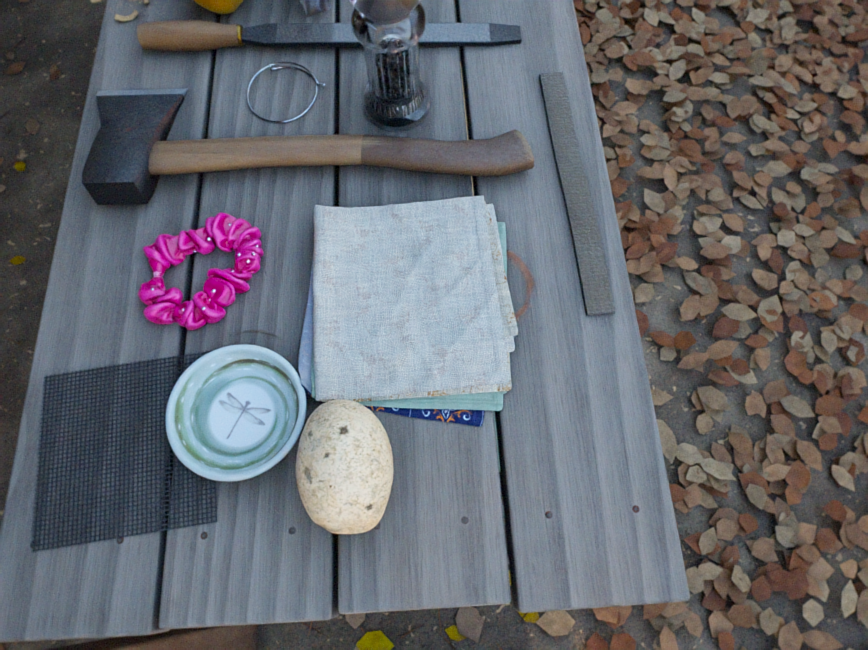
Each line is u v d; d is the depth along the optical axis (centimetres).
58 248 50.4
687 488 123.3
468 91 56.2
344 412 38.9
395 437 44.2
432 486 42.9
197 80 57.0
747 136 170.3
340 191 52.2
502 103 55.5
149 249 48.4
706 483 126.1
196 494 42.7
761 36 188.6
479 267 47.7
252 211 51.5
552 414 44.7
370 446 38.1
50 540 41.7
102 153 50.2
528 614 112.2
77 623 39.7
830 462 135.5
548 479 43.0
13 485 43.1
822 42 184.8
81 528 41.9
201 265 49.6
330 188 52.3
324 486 36.9
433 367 45.1
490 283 47.2
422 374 45.0
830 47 193.0
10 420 127.1
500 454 45.8
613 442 43.9
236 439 43.2
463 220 49.4
